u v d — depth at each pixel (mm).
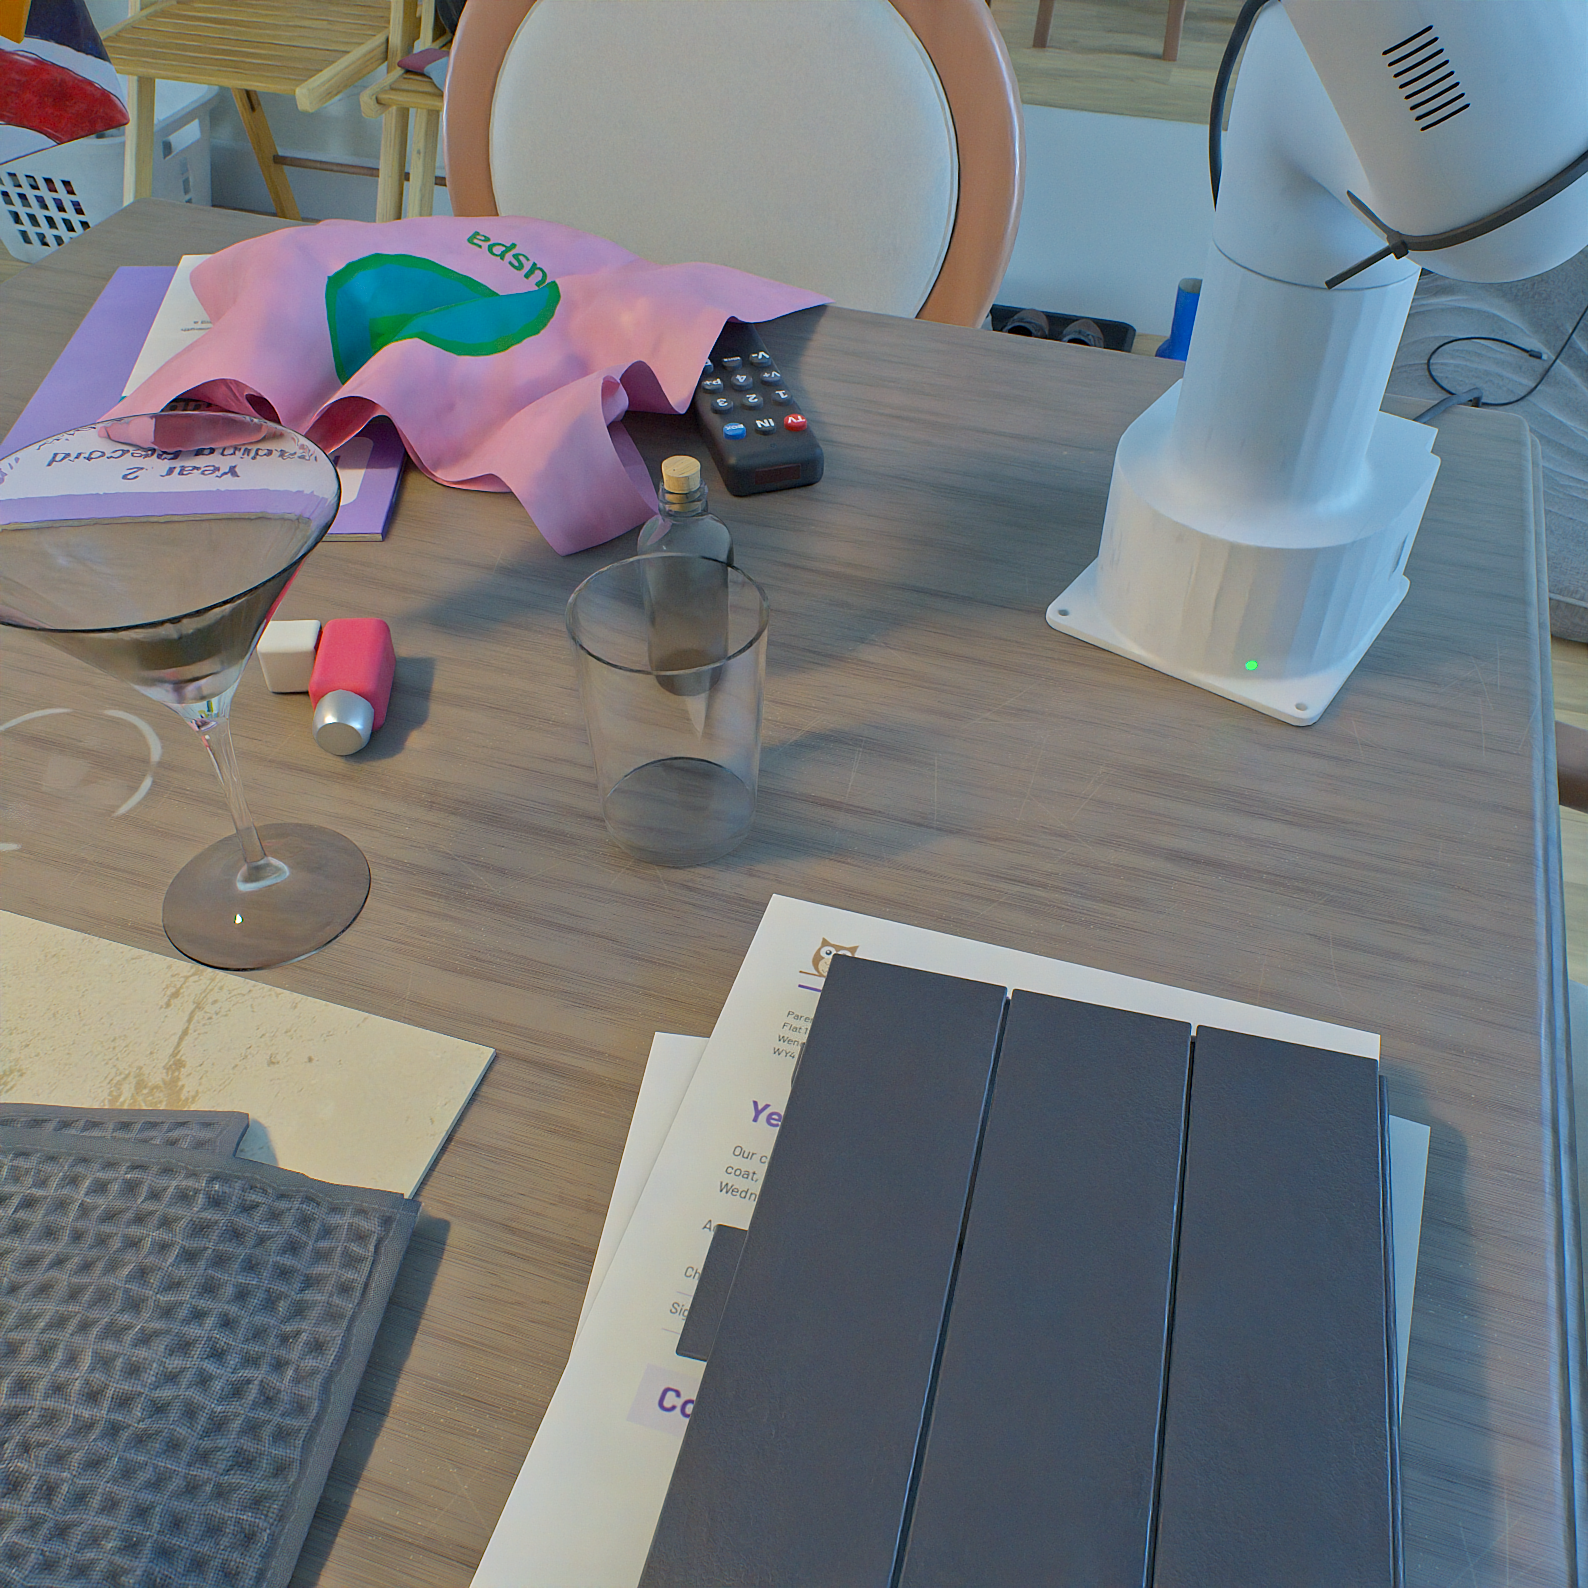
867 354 886
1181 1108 462
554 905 571
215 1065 512
